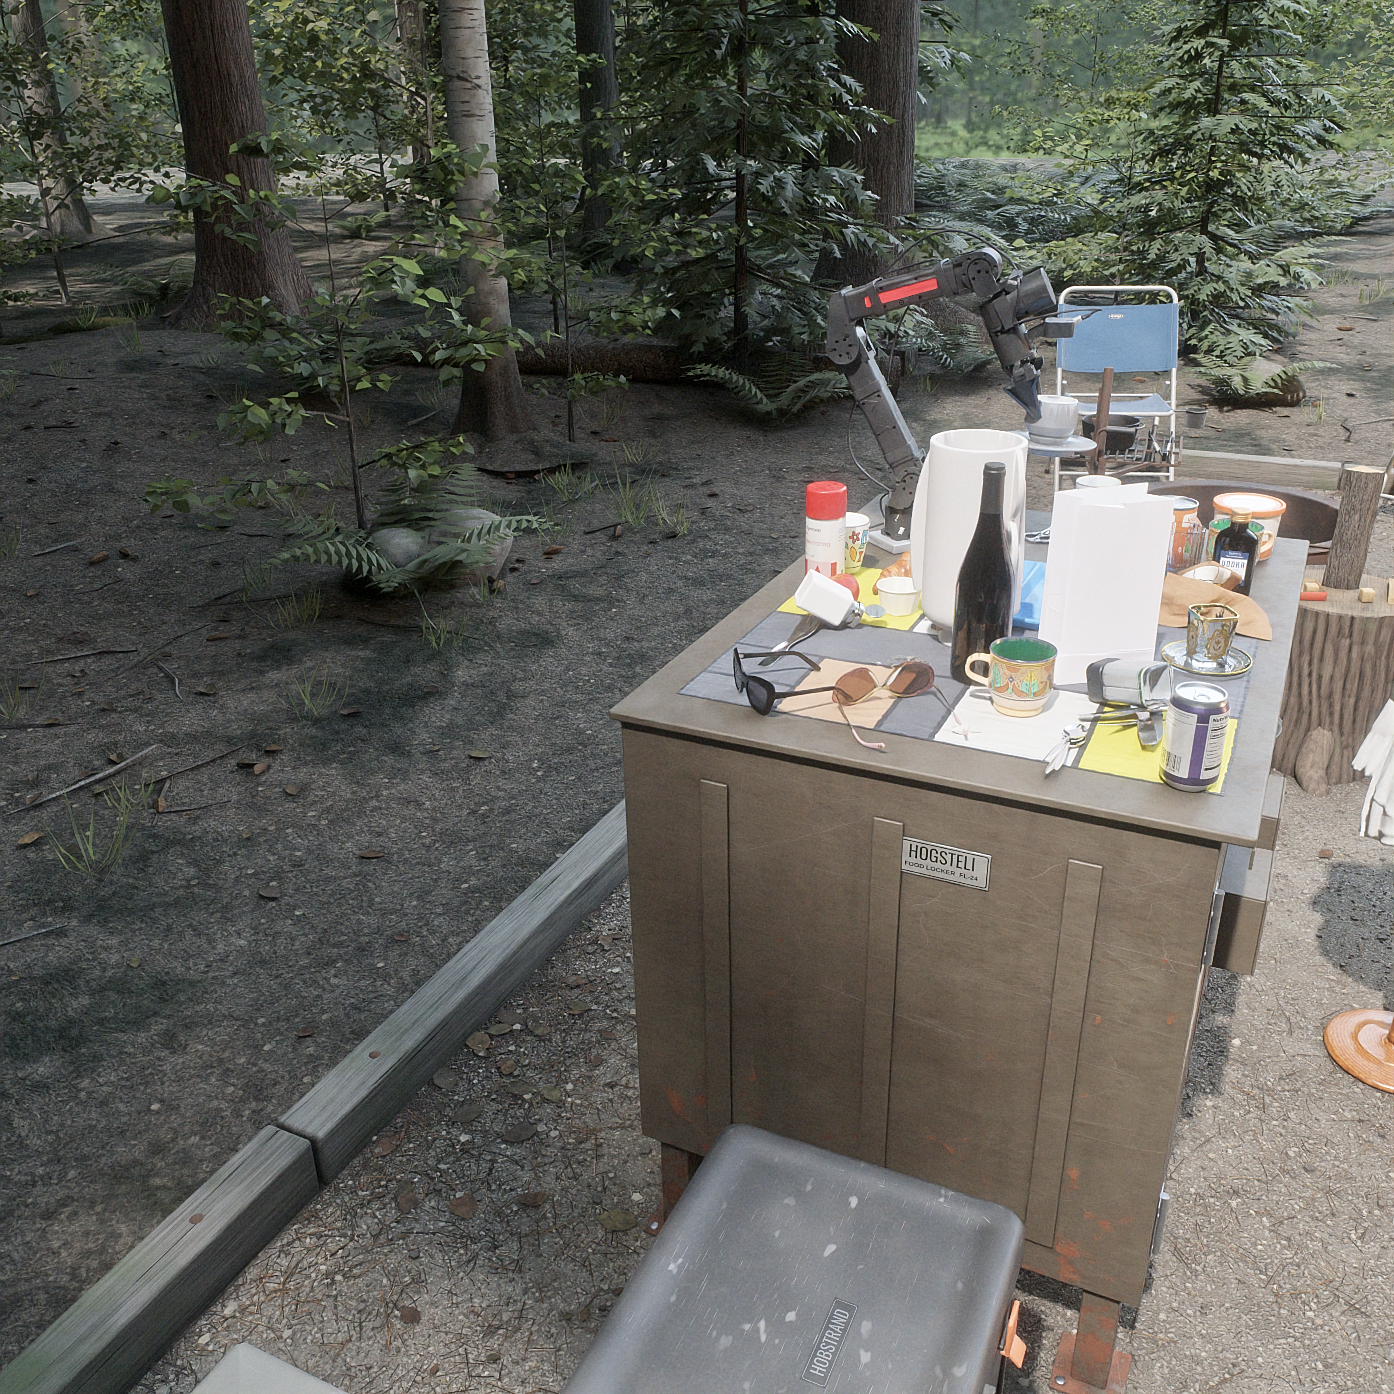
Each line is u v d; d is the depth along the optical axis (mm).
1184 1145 2256
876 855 1619
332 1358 1906
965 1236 1348
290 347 5096
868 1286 1294
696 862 1761
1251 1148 2246
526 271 5657
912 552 1886
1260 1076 2410
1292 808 3304
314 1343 1930
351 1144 2255
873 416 2214
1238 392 7142
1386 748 2264
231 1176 2087
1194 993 1503
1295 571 2147
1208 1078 2408
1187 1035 1531
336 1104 2241
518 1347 1916
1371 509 3316
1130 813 1439
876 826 1602
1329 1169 2199
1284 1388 1830
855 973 1713
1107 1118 1625
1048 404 2109
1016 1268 1334
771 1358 1222
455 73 5753
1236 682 1748
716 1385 1198
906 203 8648
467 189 5946
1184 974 1498
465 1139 2298
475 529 4377
